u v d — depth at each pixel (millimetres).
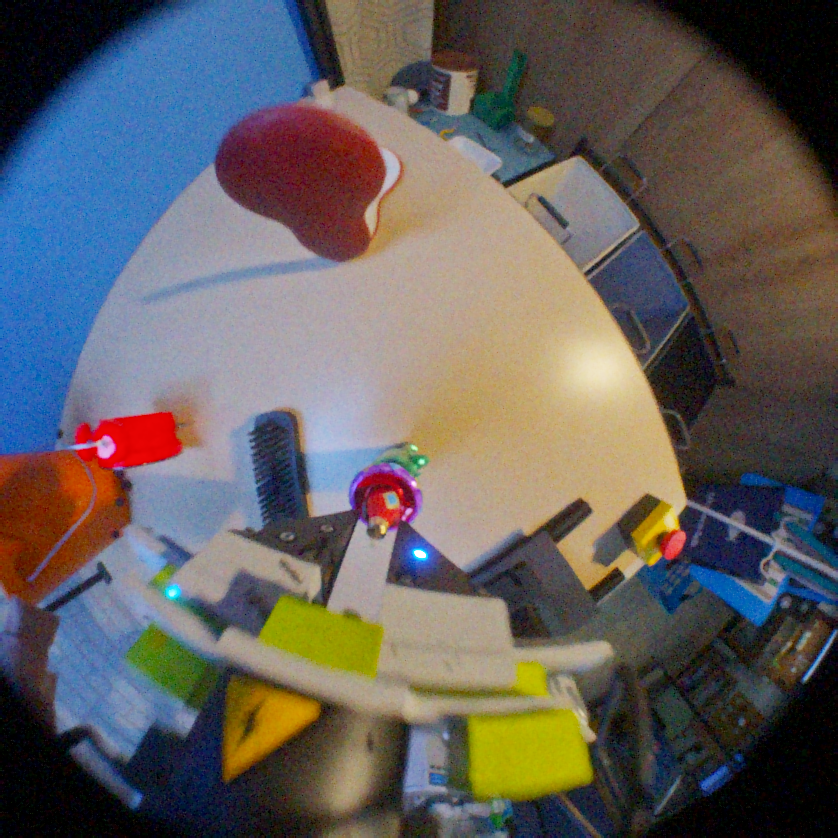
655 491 274
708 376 466
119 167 115
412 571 91
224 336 261
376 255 250
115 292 252
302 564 75
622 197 416
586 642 1347
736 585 292
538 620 227
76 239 132
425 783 346
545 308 253
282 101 201
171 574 58
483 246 247
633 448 267
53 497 142
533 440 268
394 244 248
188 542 293
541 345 257
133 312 256
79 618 336
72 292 179
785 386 237
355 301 256
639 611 1321
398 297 255
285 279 253
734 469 516
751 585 244
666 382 649
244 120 62
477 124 444
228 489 281
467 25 195
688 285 387
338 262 251
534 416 265
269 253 250
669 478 271
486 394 264
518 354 259
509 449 269
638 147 264
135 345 262
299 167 99
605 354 256
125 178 136
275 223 245
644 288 524
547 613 255
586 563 285
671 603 699
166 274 251
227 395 268
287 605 51
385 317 257
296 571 72
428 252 249
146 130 103
